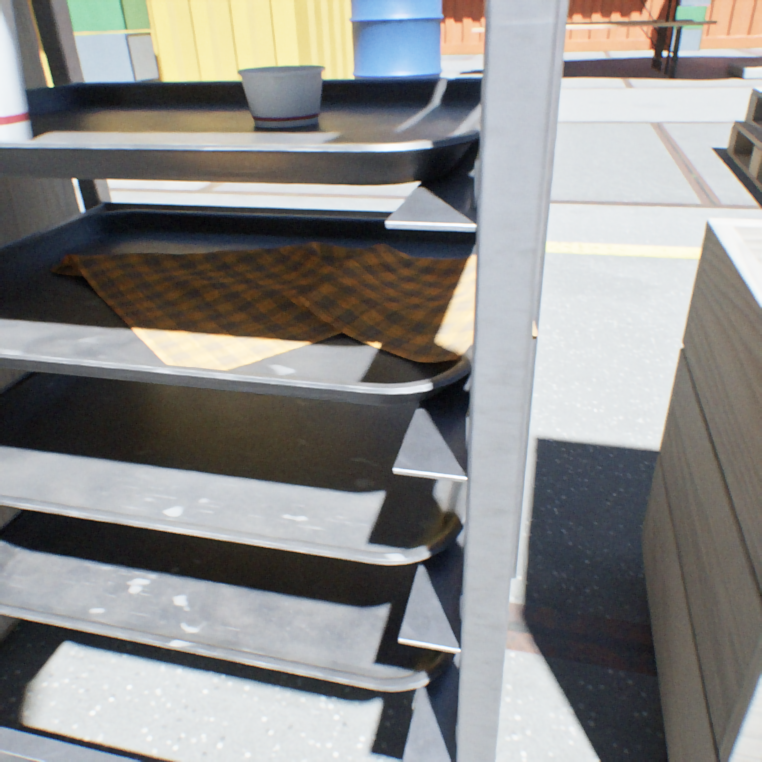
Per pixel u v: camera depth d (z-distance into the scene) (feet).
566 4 1.738
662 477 2.454
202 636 1.729
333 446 1.779
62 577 1.931
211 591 1.865
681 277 5.714
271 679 2.377
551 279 5.773
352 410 1.937
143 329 1.513
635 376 4.223
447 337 1.361
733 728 1.432
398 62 12.988
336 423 1.878
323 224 2.082
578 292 5.491
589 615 2.580
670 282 5.620
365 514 1.533
